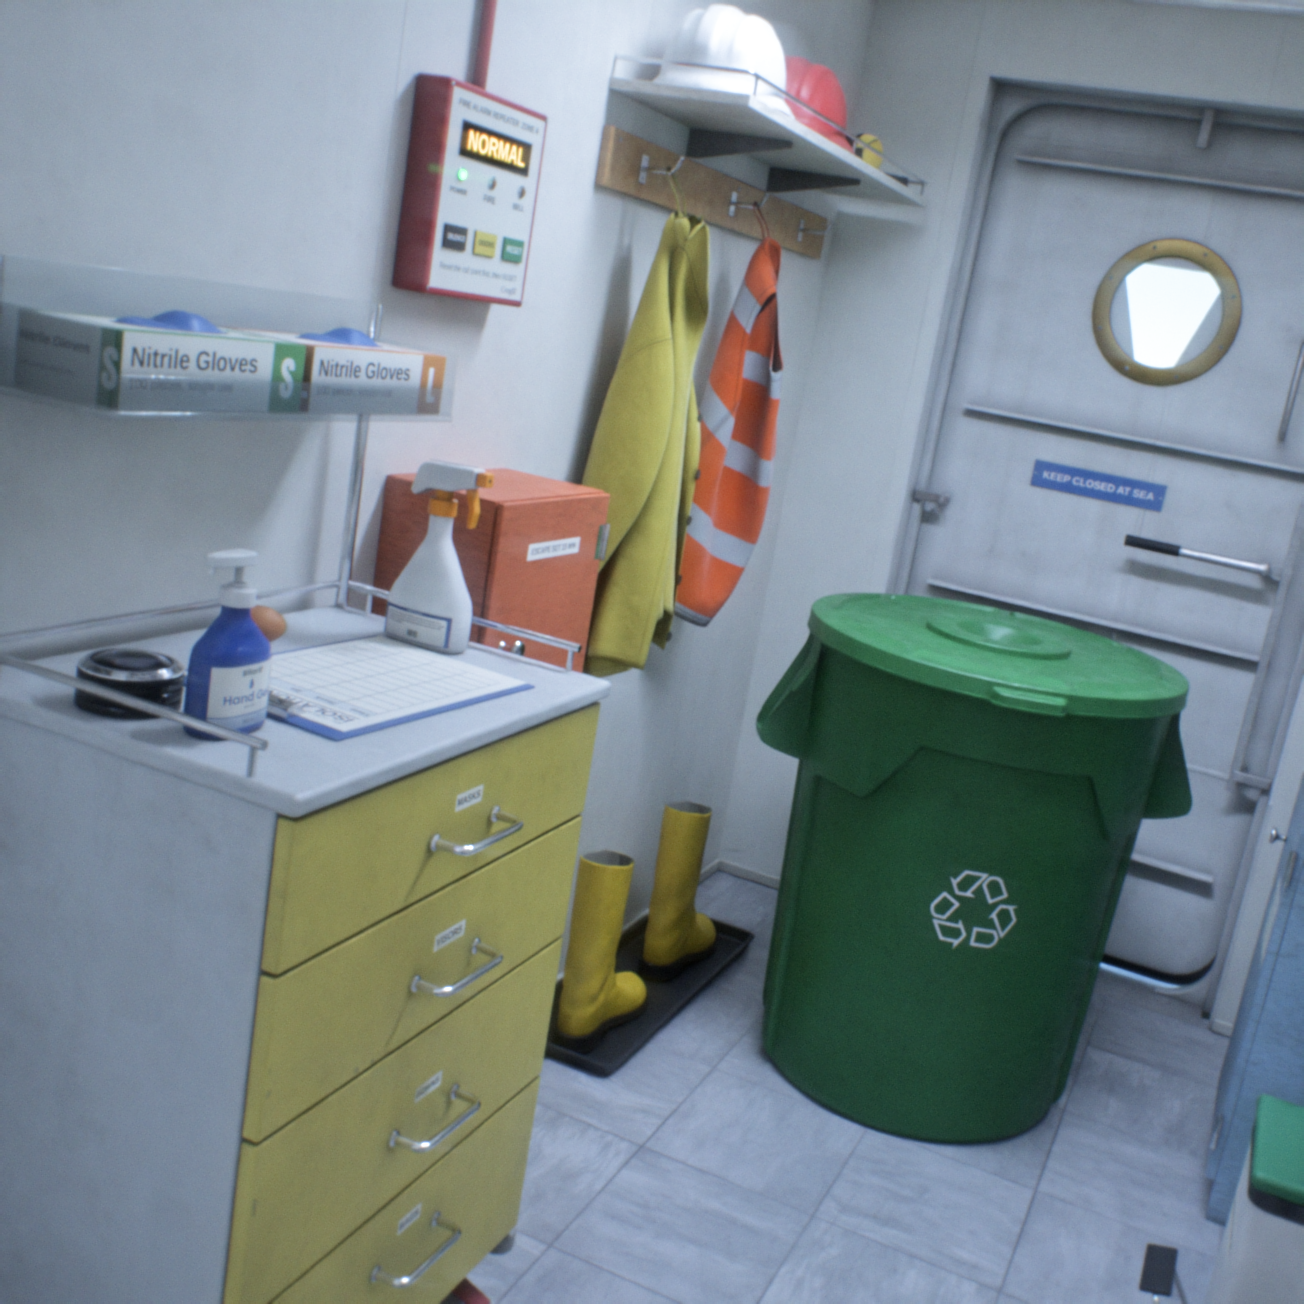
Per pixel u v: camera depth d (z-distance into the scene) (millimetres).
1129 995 3204
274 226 1541
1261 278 2998
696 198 2455
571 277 2159
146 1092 1247
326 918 1224
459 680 1523
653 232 2375
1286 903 2264
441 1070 1495
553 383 2186
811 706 2518
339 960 1260
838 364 3224
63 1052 1279
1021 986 2403
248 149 1478
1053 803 2312
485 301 1870
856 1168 2346
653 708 2883
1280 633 3079
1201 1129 2676
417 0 1671
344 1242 1394
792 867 2547
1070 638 2704
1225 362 3047
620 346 2364
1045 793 2303
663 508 2265
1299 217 2955
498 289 1889
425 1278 1583
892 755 2329
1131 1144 2577
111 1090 1263
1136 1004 3171
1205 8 2841
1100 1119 2645
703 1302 1961
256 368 1342
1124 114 3056
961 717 2265
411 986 1387
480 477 1593
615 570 2277
